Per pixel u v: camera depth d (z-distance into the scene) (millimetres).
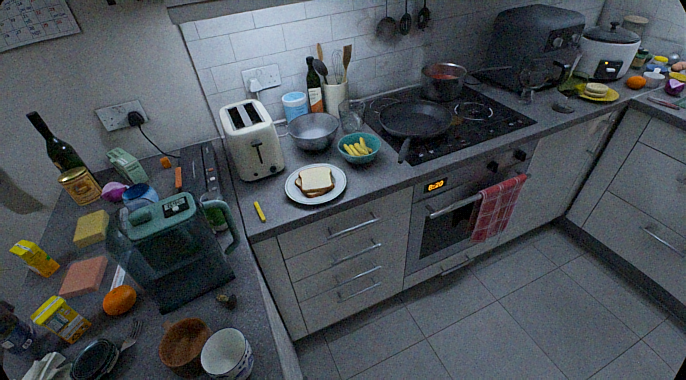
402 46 1403
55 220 988
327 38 1246
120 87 1062
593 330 1451
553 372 1334
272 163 1035
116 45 990
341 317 1431
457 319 1546
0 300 1328
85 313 725
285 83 1285
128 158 1063
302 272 1106
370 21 1276
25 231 1208
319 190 958
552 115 1241
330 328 1563
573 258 1756
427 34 1419
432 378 1356
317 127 1239
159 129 1196
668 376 1253
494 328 1498
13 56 895
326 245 1071
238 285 754
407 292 1680
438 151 1102
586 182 1620
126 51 1010
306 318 1307
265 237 901
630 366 1318
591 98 1293
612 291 1588
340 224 1035
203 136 1284
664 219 1338
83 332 686
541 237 1885
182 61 1094
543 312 1537
